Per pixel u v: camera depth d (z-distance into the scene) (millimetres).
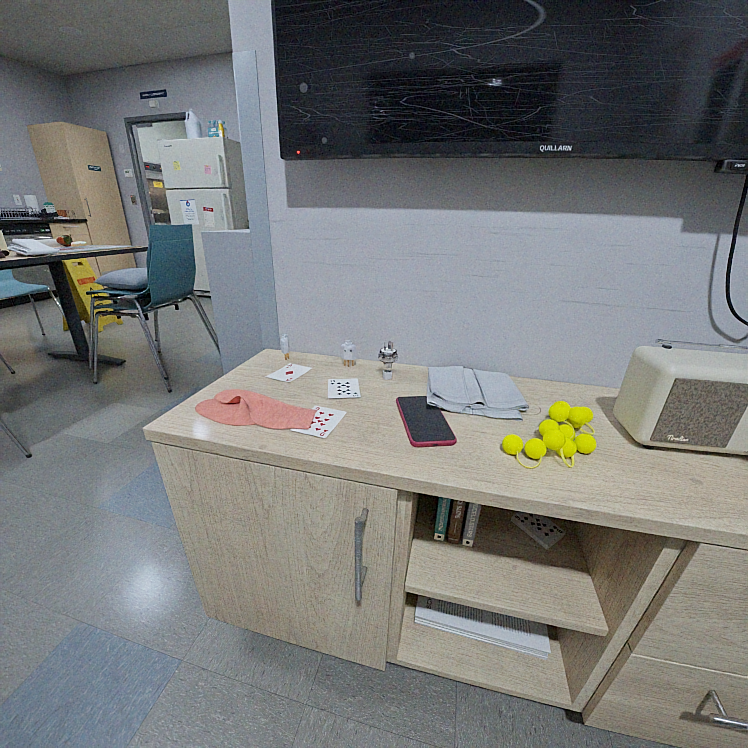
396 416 603
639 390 520
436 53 523
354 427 568
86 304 2842
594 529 630
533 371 761
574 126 518
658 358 493
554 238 650
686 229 593
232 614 725
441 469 476
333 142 608
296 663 758
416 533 701
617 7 452
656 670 497
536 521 719
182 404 623
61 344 2626
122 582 915
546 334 723
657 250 616
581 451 508
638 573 479
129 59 3909
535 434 559
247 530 592
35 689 685
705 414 474
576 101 506
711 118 474
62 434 1536
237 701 690
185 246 1950
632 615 491
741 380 450
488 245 683
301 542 570
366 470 472
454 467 480
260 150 711
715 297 622
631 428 532
